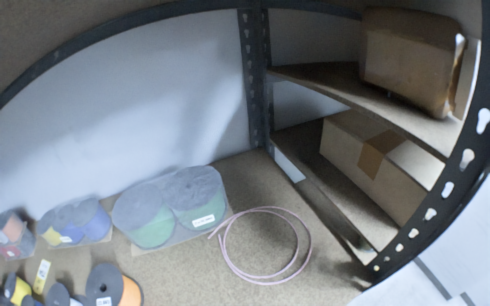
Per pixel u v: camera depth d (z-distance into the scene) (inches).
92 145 13.68
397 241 6.61
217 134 19.21
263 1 12.92
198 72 15.09
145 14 10.01
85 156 13.73
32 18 2.01
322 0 13.38
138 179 17.81
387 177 9.91
